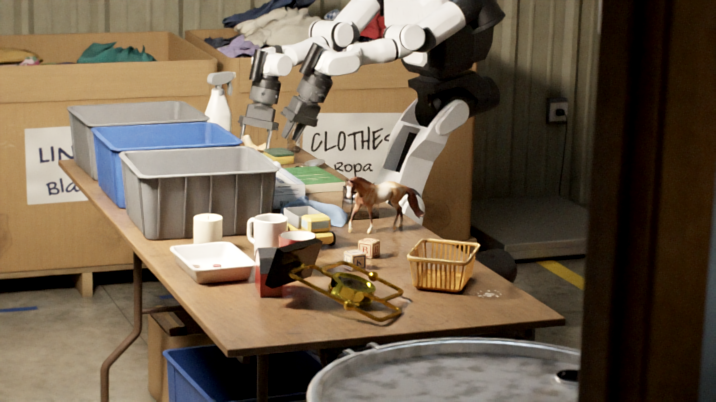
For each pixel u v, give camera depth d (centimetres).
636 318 164.5
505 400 294.0
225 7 701.7
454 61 525.4
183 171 444.2
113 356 492.0
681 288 162.3
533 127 764.8
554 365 312.4
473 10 504.8
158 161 441.6
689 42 156.5
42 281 642.1
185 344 504.3
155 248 412.4
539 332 597.2
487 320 363.6
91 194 463.7
